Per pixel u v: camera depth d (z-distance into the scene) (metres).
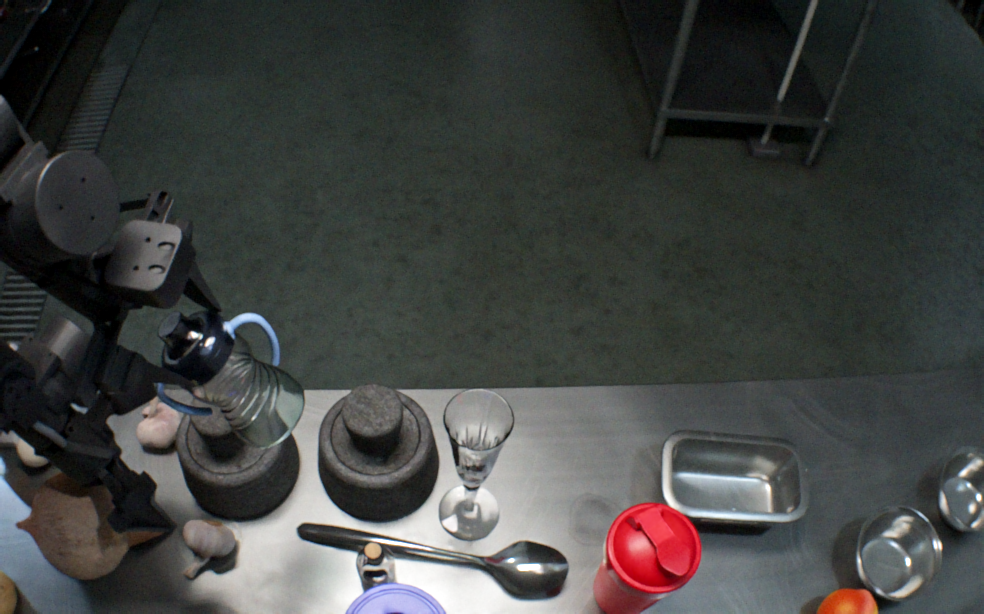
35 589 0.770
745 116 2.479
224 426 0.786
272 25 2.948
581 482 0.926
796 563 0.877
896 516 0.878
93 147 2.498
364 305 2.182
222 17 2.974
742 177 2.616
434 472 0.887
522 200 2.463
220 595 0.806
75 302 0.497
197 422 0.785
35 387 0.588
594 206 2.473
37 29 2.652
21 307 2.190
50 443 0.636
